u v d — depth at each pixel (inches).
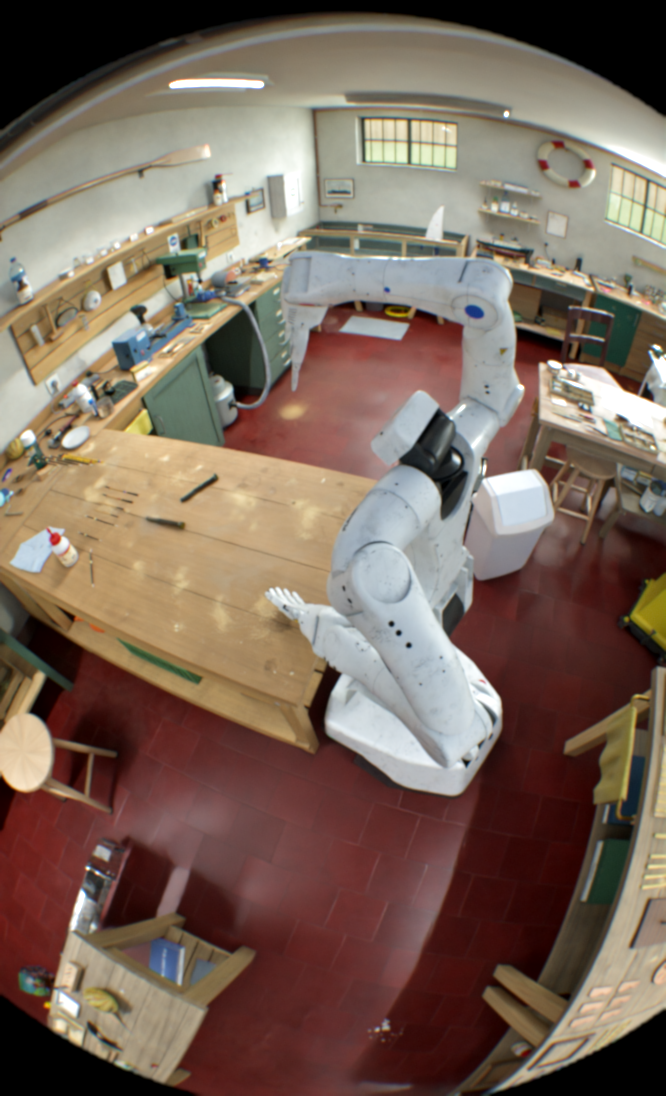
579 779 62.29
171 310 94.05
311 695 64.54
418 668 22.12
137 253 74.03
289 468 57.45
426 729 23.59
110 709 72.46
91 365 76.97
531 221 112.85
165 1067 14.14
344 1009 41.05
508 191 111.21
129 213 65.60
